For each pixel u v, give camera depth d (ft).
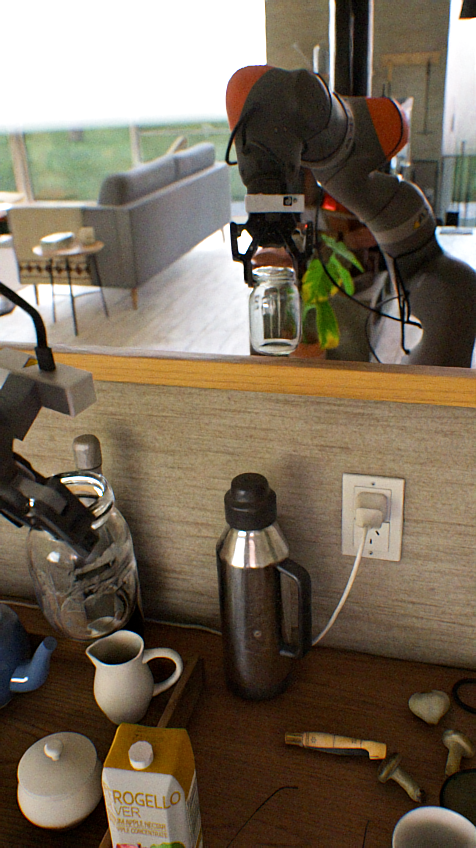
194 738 3.038
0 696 3.090
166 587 3.607
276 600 3.004
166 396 3.153
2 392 1.757
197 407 3.135
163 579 3.591
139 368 3.024
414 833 2.302
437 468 2.953
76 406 1.718
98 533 1.924
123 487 3.421
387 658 3.390
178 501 3.369
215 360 2.938
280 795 2.787
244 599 2.973
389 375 2.747
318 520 3.208
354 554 3.203
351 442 3.008
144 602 3.688
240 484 2.878
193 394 3.113
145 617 3.730
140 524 3.486
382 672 3.316
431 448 2.924
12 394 1.742
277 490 3.200
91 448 3.099
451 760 2.815
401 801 2.742
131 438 3.294
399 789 2.787
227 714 3.142
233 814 2.725
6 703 3.219
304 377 2.843
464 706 3.103
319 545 3.261
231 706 3.180
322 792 2.790
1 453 1.603
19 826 2.698
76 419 3.331
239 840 2.634
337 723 3.074
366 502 3.006
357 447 3.010
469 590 3.150
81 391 1.719
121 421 3.270
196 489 3.314
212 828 2.680
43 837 2.656
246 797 2.786
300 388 2.866
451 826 2.282
